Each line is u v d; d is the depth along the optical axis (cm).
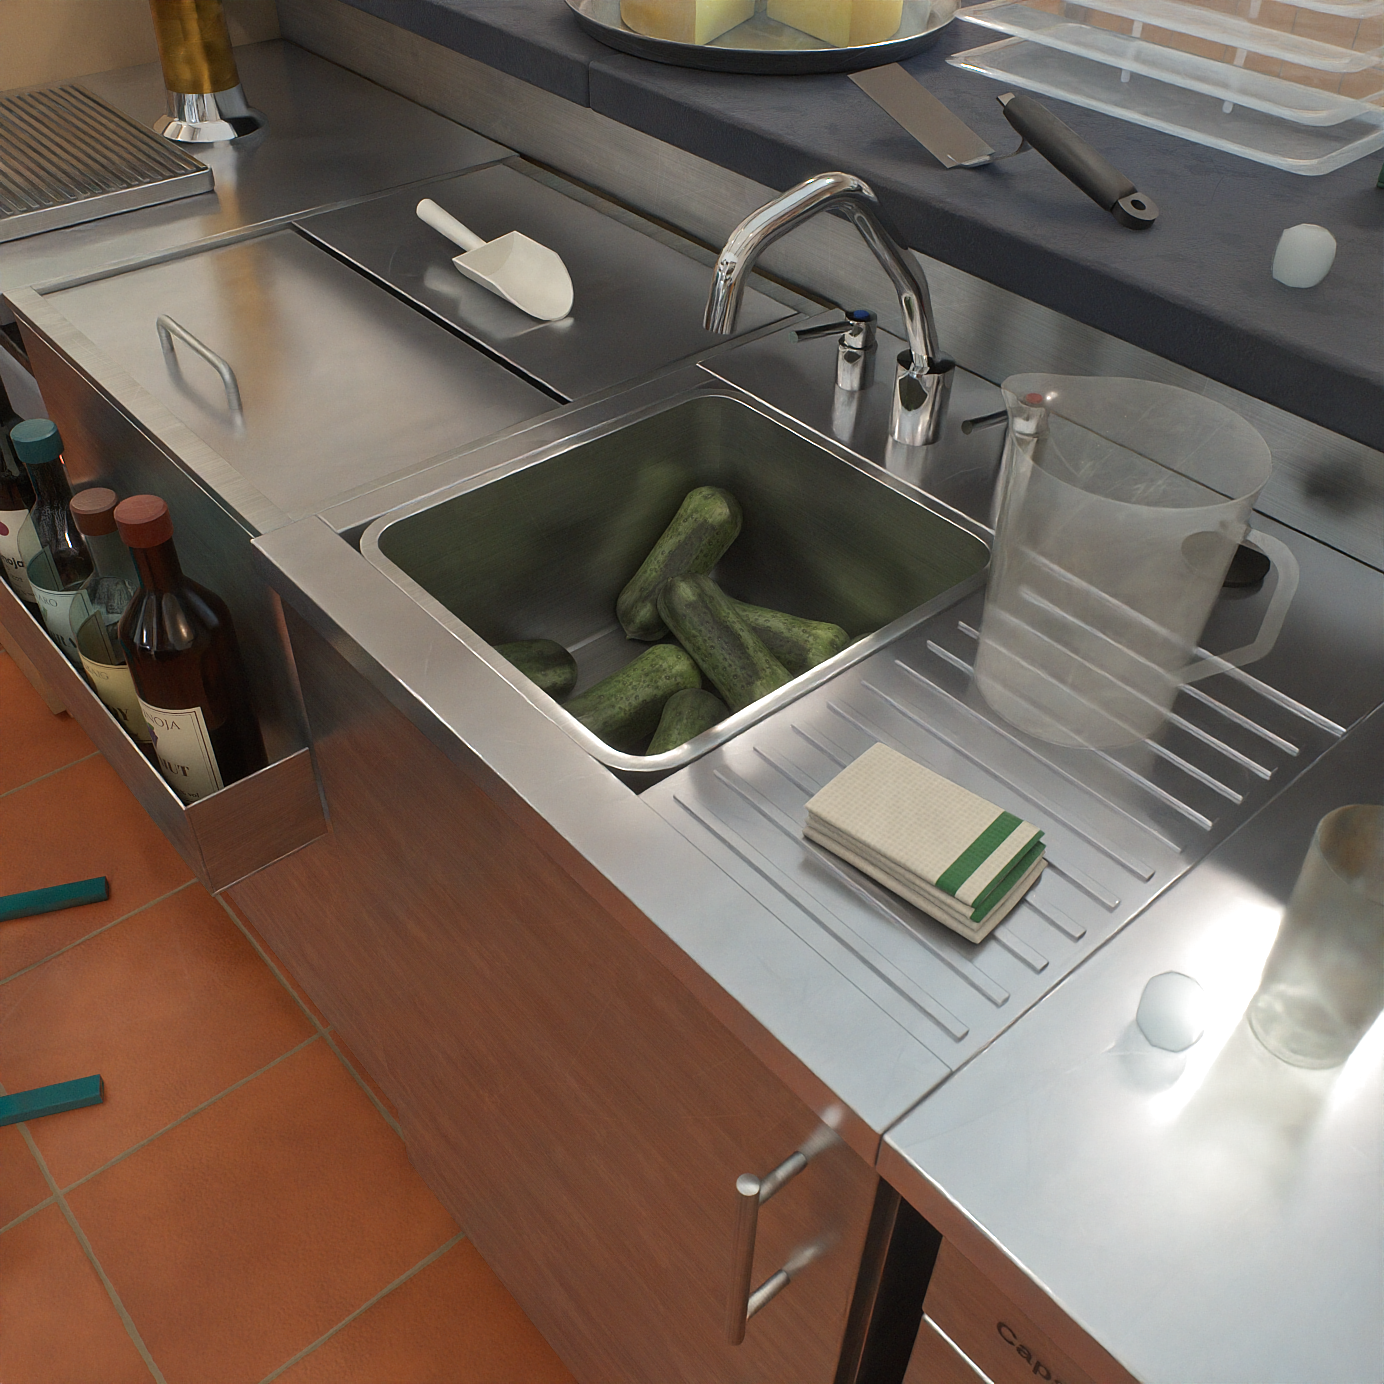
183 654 95.9
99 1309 139.9
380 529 91.6
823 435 102.2
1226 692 81.1
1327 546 93.9
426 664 80.8
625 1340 107.8
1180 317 76.1
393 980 115.5
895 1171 58.2
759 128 95.2
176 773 103.5
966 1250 56.4
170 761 102.8
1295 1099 59.7
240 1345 137.5
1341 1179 56.8
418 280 121.1
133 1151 153.4
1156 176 89.6
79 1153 153.1
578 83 108.1
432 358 111.3
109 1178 150.9
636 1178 88.4
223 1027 166.2
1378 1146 58.0
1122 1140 58.0
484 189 137.7
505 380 108.7
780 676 101.1
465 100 149.4
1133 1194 56.1
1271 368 73.2
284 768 103.1
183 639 95.6
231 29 171.1
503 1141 110.4
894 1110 58.8
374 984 121.4
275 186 137.0
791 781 74.6
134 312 116.3
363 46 161.0
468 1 117.9
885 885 68.3
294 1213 148.3
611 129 132.2
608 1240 99.5
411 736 85.1
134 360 109.8
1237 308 74.6
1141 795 74.4
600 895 70.1
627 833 70.8
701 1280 87.2
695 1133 77.0
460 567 98.8
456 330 148.3
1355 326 73.2
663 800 73.2
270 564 88.9
